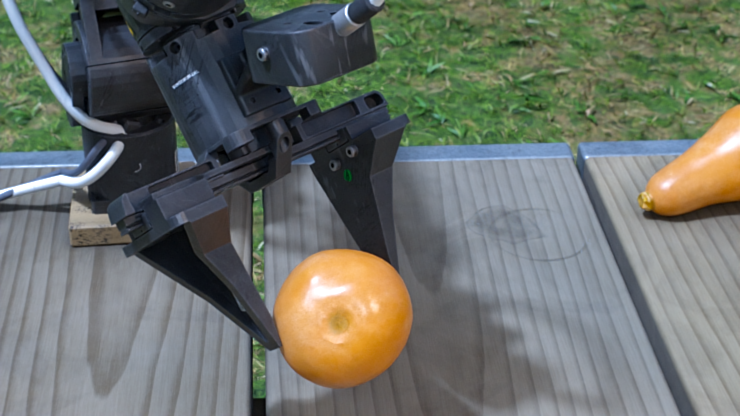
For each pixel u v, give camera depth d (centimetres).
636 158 101.0
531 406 76.0
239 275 64.5
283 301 65.5
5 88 280.5
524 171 99.1
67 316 82.9
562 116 272.3
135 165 88.3
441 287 86.0
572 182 97.8
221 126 65.8
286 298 65.4
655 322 83.5
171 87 66.7
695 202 92.5
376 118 71.6
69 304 84.0
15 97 277.0
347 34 60.3
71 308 83.6
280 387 77.2
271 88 66.5
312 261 65.8
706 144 93.2
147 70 83.4
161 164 89.4
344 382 65.4
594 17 316.4
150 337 81.1
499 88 283.1
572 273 87.6
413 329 82.1
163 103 85.6
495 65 292.9
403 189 96.7
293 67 60.0
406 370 78.6
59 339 80.9
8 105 273.8
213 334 81.5
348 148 70.3
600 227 92.6
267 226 92.2
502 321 82.9
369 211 70.6
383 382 77.7
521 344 80.9
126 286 85.8
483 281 86.7
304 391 76.9
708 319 83.4
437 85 284.0
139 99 84.4
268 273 87.3
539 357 79.9
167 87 66.9
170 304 84.1
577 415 75.3
